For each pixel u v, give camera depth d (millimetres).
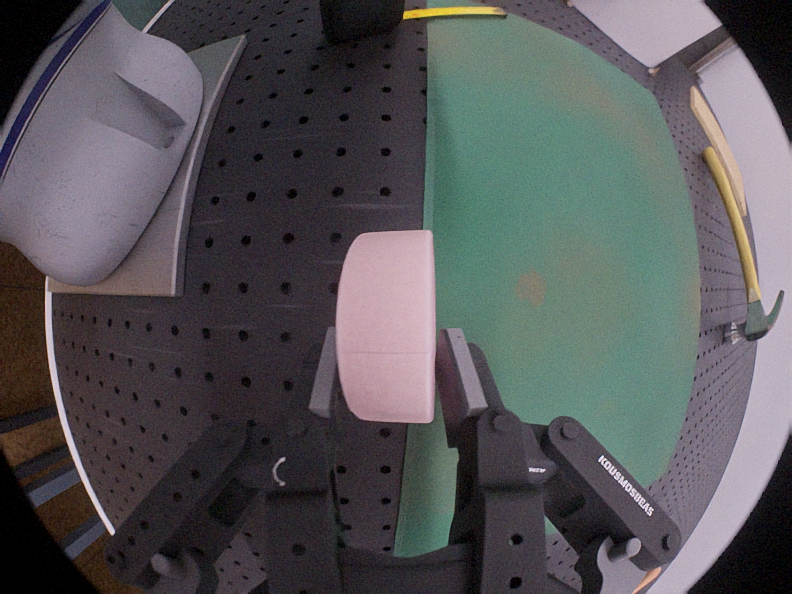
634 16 117
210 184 134
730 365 176
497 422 58
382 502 133
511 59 155
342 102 143
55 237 60
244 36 131
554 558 137
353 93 144
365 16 126
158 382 124
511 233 144
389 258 76
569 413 141
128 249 112
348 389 72
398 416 78
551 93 155
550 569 136
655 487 150
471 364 79
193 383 127
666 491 153
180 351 127
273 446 51
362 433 134
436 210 141
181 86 96
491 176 145
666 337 153
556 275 145
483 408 66
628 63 183
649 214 158
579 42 173
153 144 104
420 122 146
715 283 172
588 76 164
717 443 171
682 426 157
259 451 54
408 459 132
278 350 133
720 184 163
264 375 131
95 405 114
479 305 140
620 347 147
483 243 142
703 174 185
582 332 145
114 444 114
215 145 136
